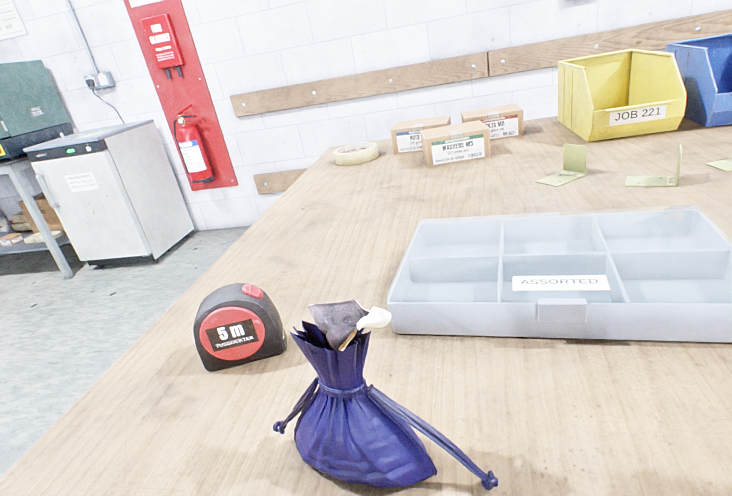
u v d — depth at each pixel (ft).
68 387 6.192
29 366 6.859
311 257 1.894
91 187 8.837
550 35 8.105
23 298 9.292
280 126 9.697
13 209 11.927
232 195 10.656
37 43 9.744
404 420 0.820
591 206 1.874
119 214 9.023
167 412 1.175
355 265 1.756
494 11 8.079
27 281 10.137
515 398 1.017
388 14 8.379
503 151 2.840
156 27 8.989
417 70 8.640
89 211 9.110
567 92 3.016
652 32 7.746
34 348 7.332
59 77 10.018
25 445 5.291
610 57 3.113
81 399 1.288
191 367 1.336
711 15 7.505
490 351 1.174
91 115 10.312
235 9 8.775
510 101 8.716
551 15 7.964
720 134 2.418
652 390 0.972
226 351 1.264
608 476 0.816
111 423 1.174
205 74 9.451
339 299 1.544
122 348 6.867
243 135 9.929
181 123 9.582
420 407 1.042
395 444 0.831
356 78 8.890
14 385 6.463
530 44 8.130
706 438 0.850
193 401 1.197
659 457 0.832
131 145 9.173
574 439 0.897
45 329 7.871
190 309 1.663
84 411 1.237
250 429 1.071
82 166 8.654
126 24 9.249
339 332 0.717
